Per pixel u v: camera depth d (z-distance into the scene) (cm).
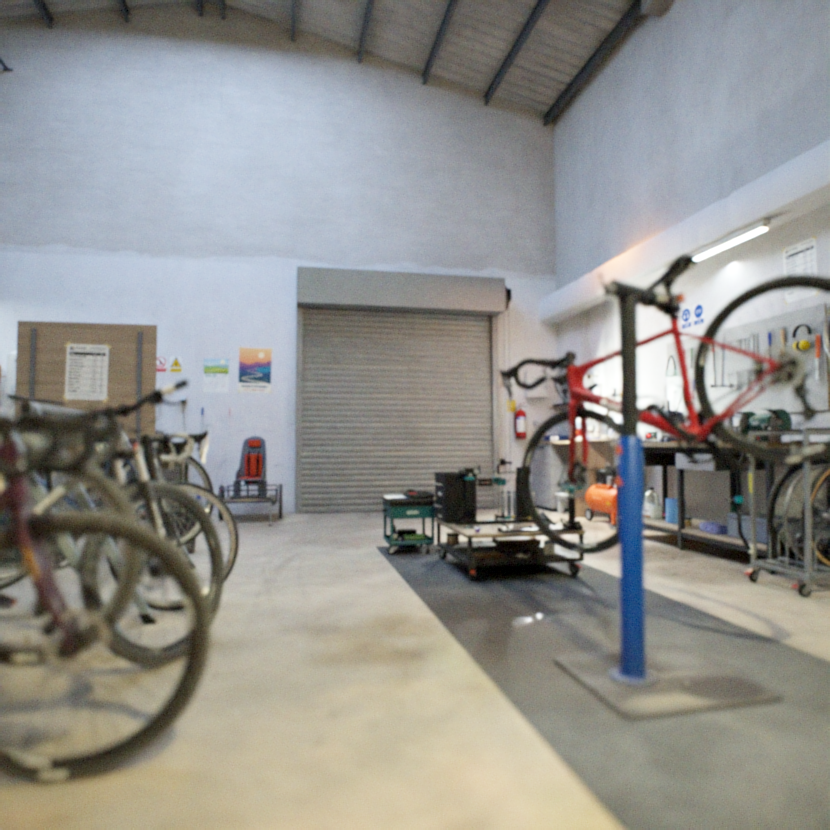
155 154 746.0
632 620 217.2
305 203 782.5
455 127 830.5
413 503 473.1
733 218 471.6
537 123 856.9
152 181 743.8
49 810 140.2
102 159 732.6
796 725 181.7
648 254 584.9
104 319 725.2
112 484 186.9
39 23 723.6
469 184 830.9
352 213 794.8
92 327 456.0
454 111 831.3
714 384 525.2
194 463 396.5
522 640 266.3
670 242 550.8
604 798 146.0
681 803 143.2
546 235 851.6
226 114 766.4
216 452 745.5
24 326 446.0
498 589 360.0
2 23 714.6
